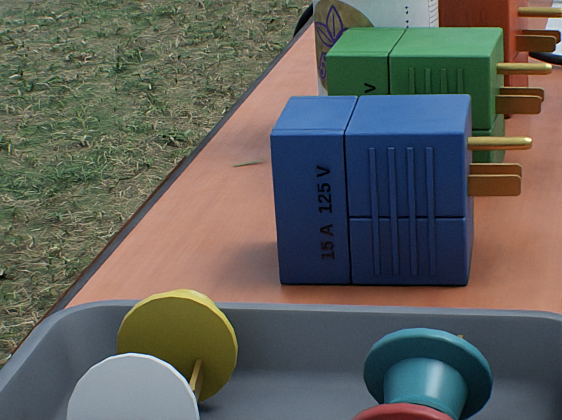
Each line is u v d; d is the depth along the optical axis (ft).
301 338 1.430
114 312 1.467
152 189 9.256
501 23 2.127
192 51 12.289
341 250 1.642
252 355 1.441
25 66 12.176
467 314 1.398
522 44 2.175
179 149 9.949
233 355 1.373
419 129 1.589
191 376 1.383
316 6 2.062
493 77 1.882
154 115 10.697
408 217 1.619
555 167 1.969
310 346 1.429
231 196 1.944
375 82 1.890
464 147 1.582
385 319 1.412
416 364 1.267
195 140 10.106
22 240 8.593
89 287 1.697
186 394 1.253
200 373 1.363
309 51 2.589
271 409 1.390
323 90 2.095
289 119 1.650
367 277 1.648
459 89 1.864
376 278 1.647
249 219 1.863
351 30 1.997
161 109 10.823
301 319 1.429
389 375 1.281
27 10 14.061
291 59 2.548
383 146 1.593
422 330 1.267
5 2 14.440
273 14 13.307
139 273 1.725
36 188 9.406
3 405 1.307
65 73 11.900
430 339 1.262
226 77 11.502
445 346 1.263
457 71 1.857
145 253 1.781
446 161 1.587
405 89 1.884
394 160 1.594
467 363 1.269
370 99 1.700
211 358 1.376
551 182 1.918
